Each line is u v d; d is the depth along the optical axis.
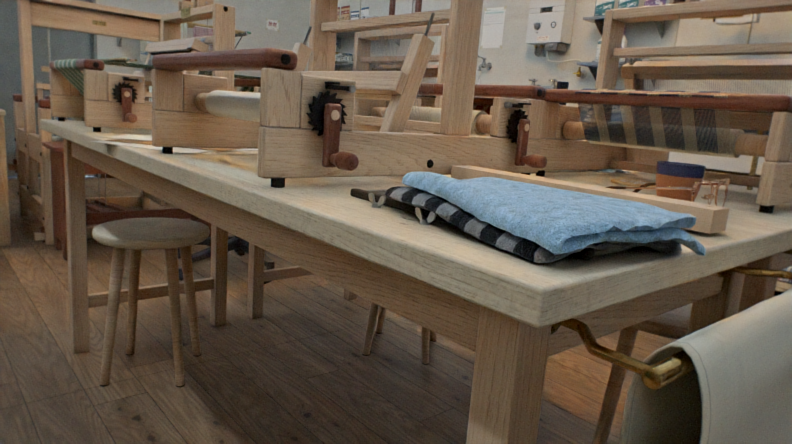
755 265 0.865
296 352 1.927
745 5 0.997
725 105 0.854
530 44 4.080
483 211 0.486
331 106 0.717
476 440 0.499
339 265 0.663
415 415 1.586
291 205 0.616
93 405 1.516
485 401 0.488
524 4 4.197
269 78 0.680
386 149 0.818
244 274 2.737
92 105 1.354
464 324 0.516
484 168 0.873
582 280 0.406
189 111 1.023
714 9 1.035
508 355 0.465
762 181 0.823
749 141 0.890
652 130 0.999
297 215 0.607
